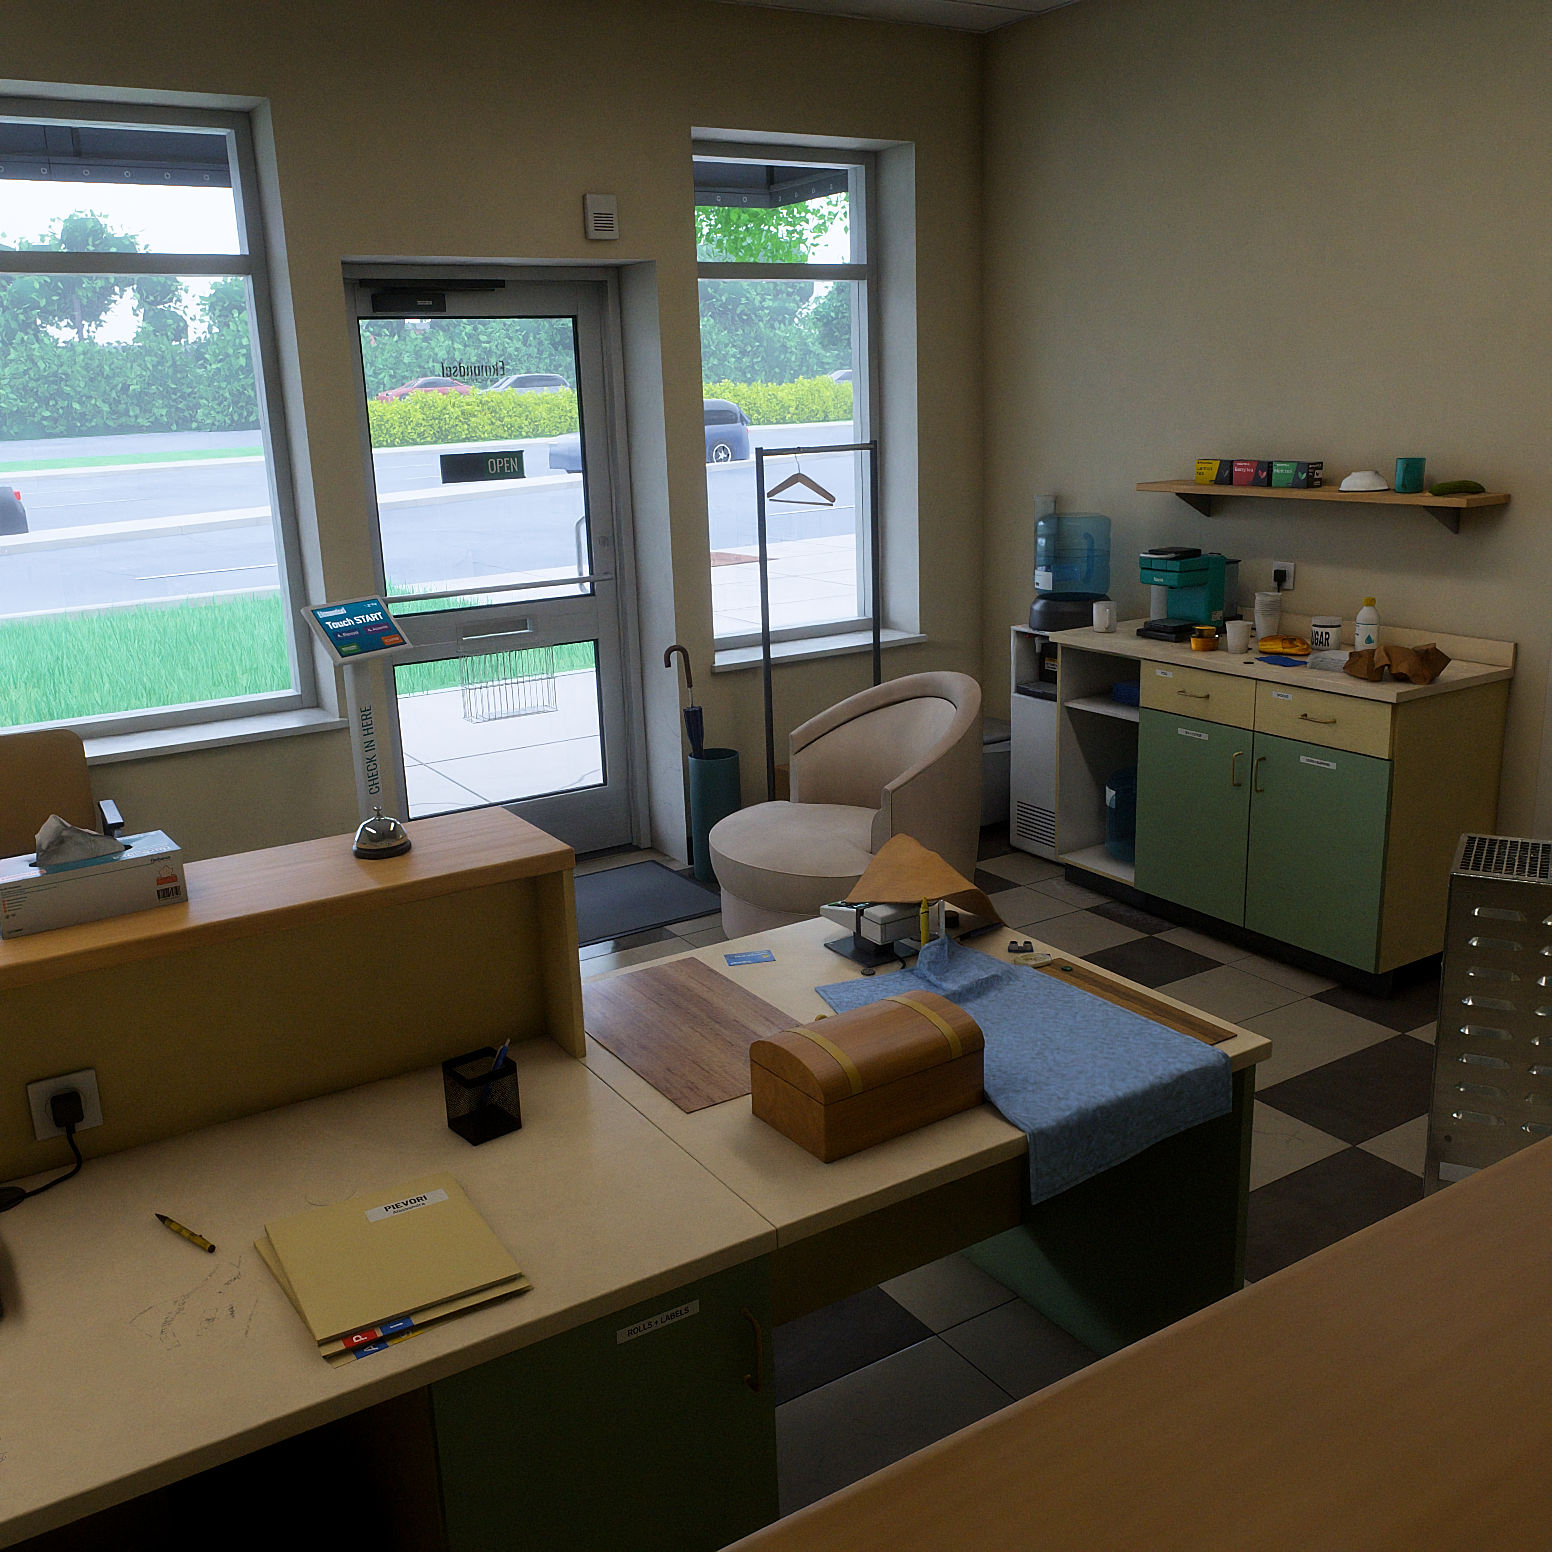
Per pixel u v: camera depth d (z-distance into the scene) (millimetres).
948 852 4319
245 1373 1561
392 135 4467
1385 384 4345
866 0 5007
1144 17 4874
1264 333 4677
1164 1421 106
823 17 5156
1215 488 4693
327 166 4386
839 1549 96
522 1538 1704
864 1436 2504
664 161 4948
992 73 5517
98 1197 1921
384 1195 1867
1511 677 4147
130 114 4305
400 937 2201
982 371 5833
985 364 5816
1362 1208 3131
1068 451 5505
